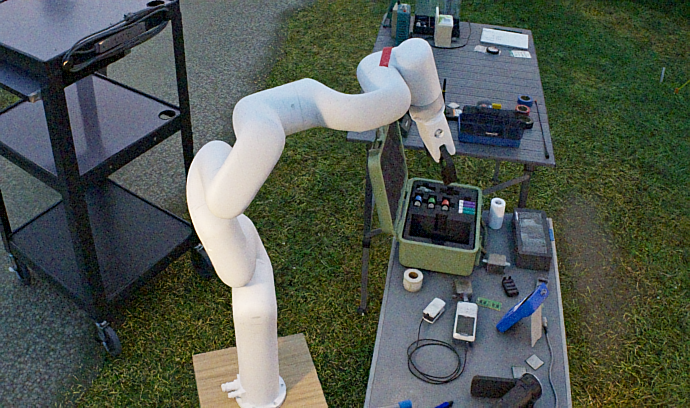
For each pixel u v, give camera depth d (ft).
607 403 7.427
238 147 3.892
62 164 6.699
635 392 7.502
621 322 8.448
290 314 8.685
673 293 8.850
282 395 5.250
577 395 7.547
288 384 5.381
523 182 7.251
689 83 14.242
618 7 17.977
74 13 7.208
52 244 8.705
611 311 8.616
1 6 7.554
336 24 16.335
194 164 4.334
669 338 8.183
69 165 6.760
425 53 4.152
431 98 4.334
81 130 7.788
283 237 9.918
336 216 10.207
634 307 8.664
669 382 7.588
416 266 6.206
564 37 15.729
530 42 9.430
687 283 8.981
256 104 4.022
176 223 9.063
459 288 5.885
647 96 13.582
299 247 9.653
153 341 8.293
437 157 4.596
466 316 5.610
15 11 7.378
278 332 8.436
